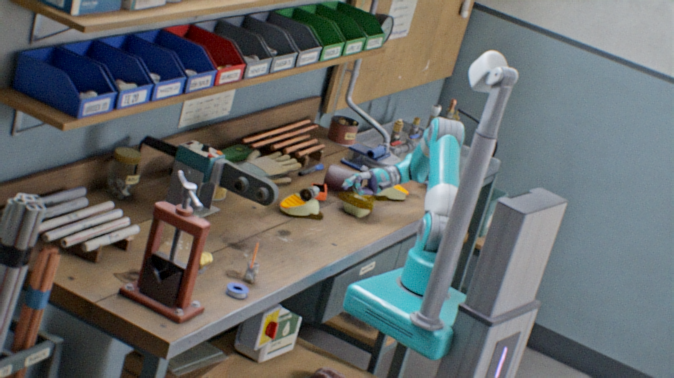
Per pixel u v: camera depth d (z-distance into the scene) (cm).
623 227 556.7
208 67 369.4
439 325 361.9
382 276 382.9
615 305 564.2
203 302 332.1
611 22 543.6
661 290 554.5
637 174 550.2
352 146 447.4
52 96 324.0
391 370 475.5
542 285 576.7
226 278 347.5
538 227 359.3
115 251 344.8
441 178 380.4
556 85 558.2
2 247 286.4
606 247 561.4
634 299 560.2
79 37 347.5
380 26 454.8
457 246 354.3
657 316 557.3
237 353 470.9
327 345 537.5
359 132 523.3
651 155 546.3
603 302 566.3
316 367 476.7
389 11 493.6
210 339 480.6
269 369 466.7
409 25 513.6
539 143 565.9
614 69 546.5
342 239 390.4
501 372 375.4
